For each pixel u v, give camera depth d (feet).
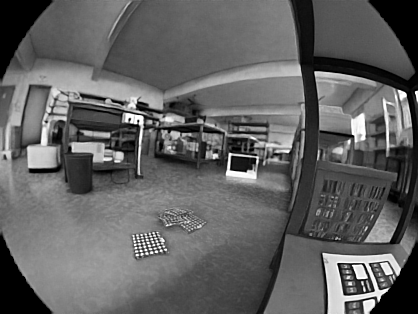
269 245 1.485
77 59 6.005
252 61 9.467
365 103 5.445
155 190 3.300
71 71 6.327
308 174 0.919
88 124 3.550
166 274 0.908
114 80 11.336
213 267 1.104
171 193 3.281
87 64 7.619
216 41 7.496
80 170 1.902
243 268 1.087
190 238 1.609
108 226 1.373
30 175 1.242
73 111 2.146
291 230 0.968
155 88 16.621
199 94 19.406
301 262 0.577
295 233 0.939
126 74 12.096
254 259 1.228
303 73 0.881
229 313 0.513
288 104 17.369
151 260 1.052
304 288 0.346
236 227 2.004
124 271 0.768
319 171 1.058
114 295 0.442
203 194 3.527
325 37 0.468
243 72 10.474
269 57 8.291
